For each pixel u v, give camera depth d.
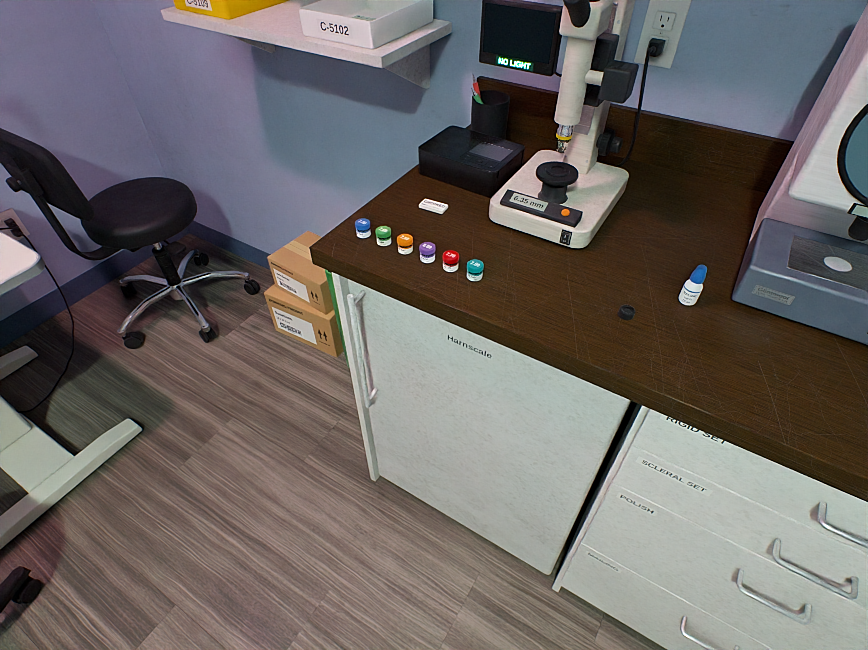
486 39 0.866
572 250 0.866
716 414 0.628
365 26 0.975
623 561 1.003
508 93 1.145
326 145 1.589
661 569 0.947
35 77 1.714
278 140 1.697
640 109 0.941
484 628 1.259
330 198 1.737
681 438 0.712
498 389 0.918
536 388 0.858
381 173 1.536
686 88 0.969
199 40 1.605
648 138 1.043
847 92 0.563
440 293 0.791
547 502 1.072
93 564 1.375
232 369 1.856
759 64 0.888
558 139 0.824
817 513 0.663
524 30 0.824
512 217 0.885
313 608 1.294
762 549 0.763
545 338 0.721
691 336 0.722
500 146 1.019
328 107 1.487
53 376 1.840
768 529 0.730
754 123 0.945
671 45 0.936
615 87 0.722
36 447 1.564
